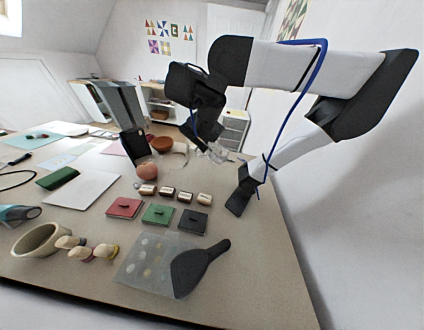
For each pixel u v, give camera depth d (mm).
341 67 147
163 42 1938
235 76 164
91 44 2013
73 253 216
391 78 134
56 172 385
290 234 401
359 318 197
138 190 370
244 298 236
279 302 237
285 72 160
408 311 152
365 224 215
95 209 333
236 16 1567
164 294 227
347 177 260
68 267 238
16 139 515
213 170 525
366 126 175
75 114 2112
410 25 199
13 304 172
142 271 248
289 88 174
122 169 462
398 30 214
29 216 265
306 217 349
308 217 343
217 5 1517
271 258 295
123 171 455
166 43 1942
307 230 338
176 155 575
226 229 337
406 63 123
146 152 534
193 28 1776
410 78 190
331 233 271
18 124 1519
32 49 1517
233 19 1588
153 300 219
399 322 157
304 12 560
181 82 189
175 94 198
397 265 170
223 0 1565
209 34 1716
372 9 264
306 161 390
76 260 247
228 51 142
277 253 305
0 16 1200
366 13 276
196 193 420
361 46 276
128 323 195
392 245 178
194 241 304
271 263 287
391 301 168
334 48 354
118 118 1942
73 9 1467
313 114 231
